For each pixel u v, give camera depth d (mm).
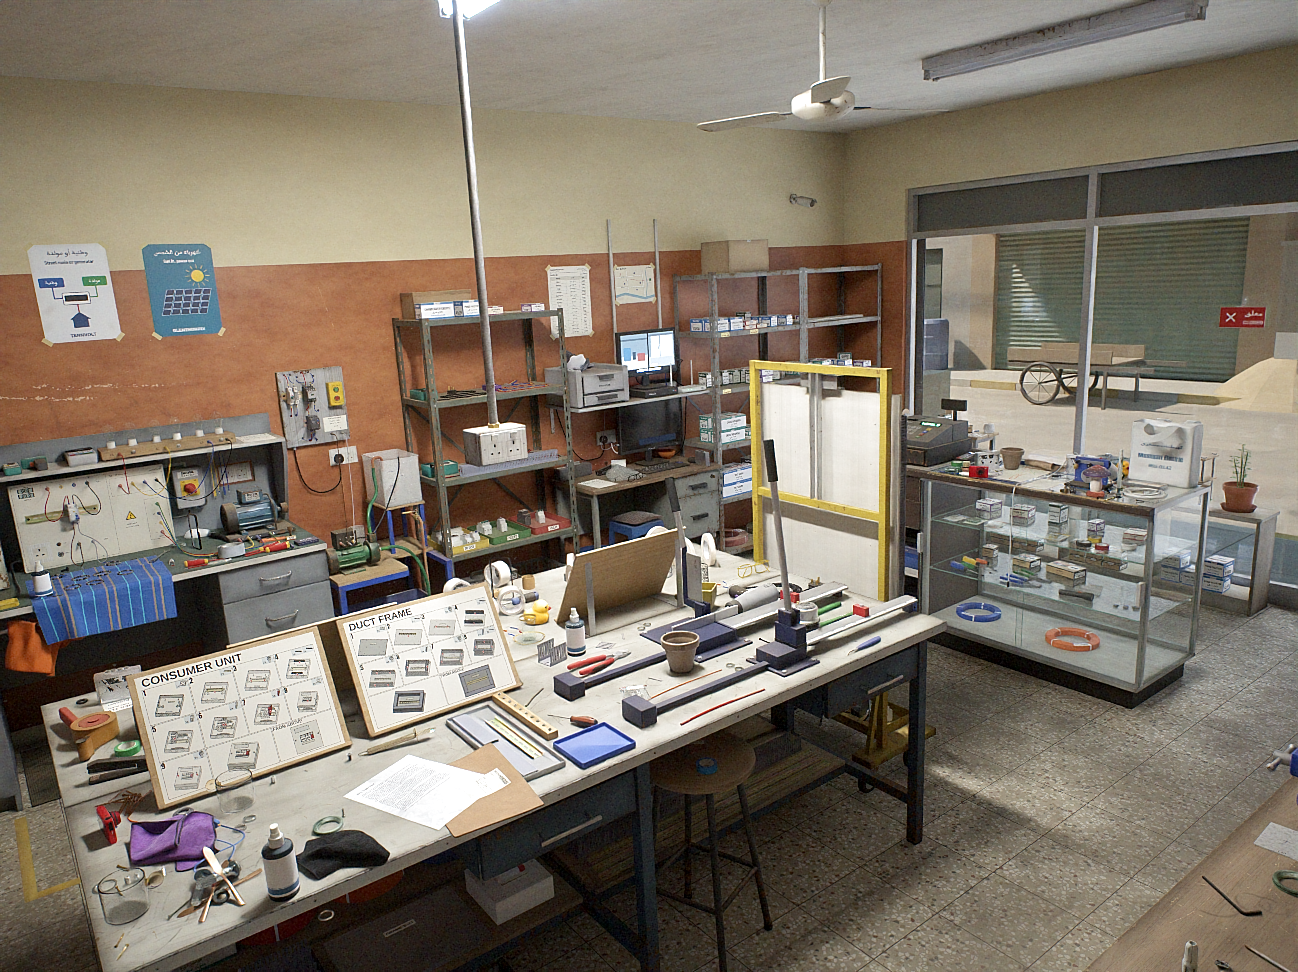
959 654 4616
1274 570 5556
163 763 2108
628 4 3248
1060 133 5472
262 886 1796
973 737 3811
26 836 3453
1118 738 3741
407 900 2688
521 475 5539
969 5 3488
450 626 2572
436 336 5072
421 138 4847
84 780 2231
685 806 2782
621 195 5656
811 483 3504
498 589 3392
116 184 4053
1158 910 1573
